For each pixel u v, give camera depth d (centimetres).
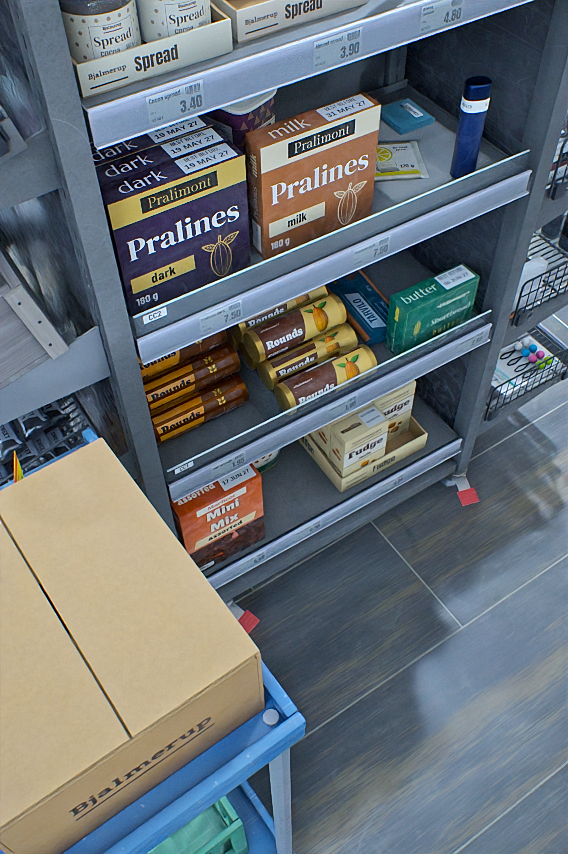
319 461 161.8
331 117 97.0
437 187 115.5
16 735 59.2
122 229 90.3
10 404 94.8
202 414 125.1
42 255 109.0
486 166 118.4
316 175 100.8
